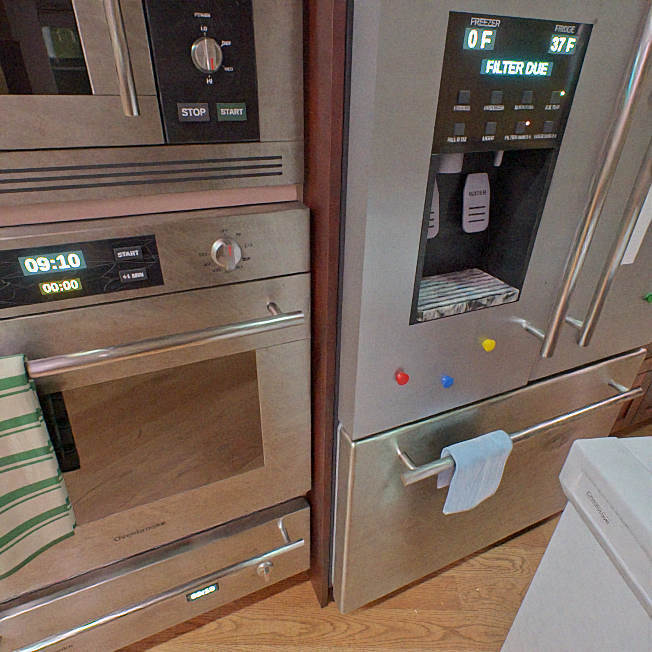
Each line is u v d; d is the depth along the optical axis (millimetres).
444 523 1141
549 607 776
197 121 587
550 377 1038
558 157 702
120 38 474
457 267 880
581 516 657
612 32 631
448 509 943
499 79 589
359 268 658
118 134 557
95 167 573
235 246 662
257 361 797
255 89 597
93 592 912
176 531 918
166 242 630
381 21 494
